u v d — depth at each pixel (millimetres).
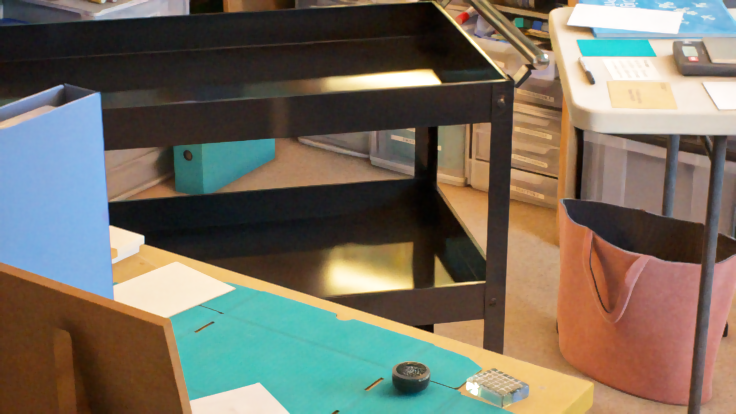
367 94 2364
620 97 2725
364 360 1672
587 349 3263
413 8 2831
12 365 1169
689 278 3047
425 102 2390
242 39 2785
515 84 2418
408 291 2510
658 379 3158
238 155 4284
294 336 1722
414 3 2820
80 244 1615
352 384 1623
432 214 2961
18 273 1103
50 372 1143
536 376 1646
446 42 2777
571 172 3832
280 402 1589
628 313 3136
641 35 3059
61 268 1599
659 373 3150
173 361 1049
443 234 2875
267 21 2782
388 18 2828
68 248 1602
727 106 2678
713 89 2762
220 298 1808
